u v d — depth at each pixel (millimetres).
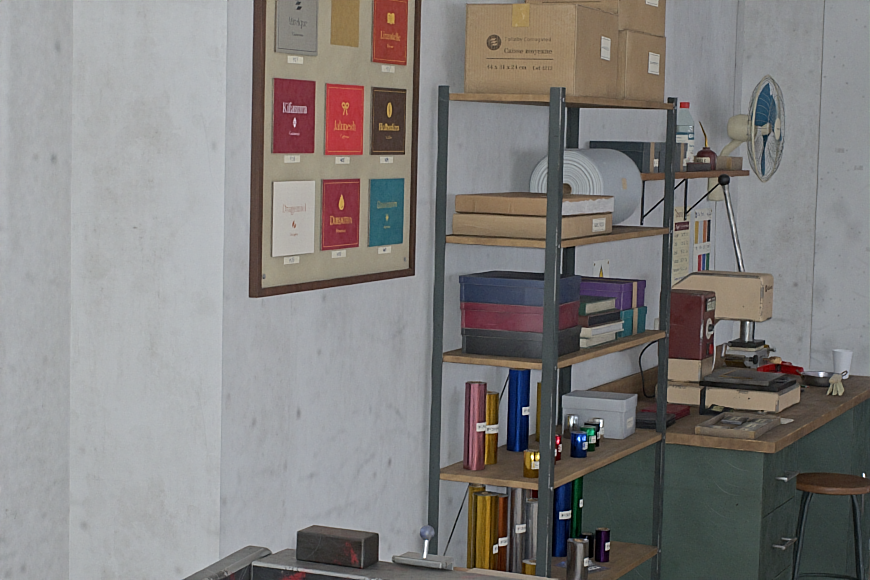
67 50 4133
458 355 4990
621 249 6434
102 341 4172
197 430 4083
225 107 3996
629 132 6438
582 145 6019
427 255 4982
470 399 5046
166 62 4051
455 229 5004
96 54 4125
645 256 6680
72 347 4208
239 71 4040
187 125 4039
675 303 6353
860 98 7514
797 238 7662
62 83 4123
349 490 4643
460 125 5129
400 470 4908
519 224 4928
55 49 4092
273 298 4236
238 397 4119
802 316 7677
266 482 4256
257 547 2577
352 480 4654
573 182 5399
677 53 6885
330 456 4538
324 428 4501
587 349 5203
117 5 4093
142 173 4096
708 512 5840
